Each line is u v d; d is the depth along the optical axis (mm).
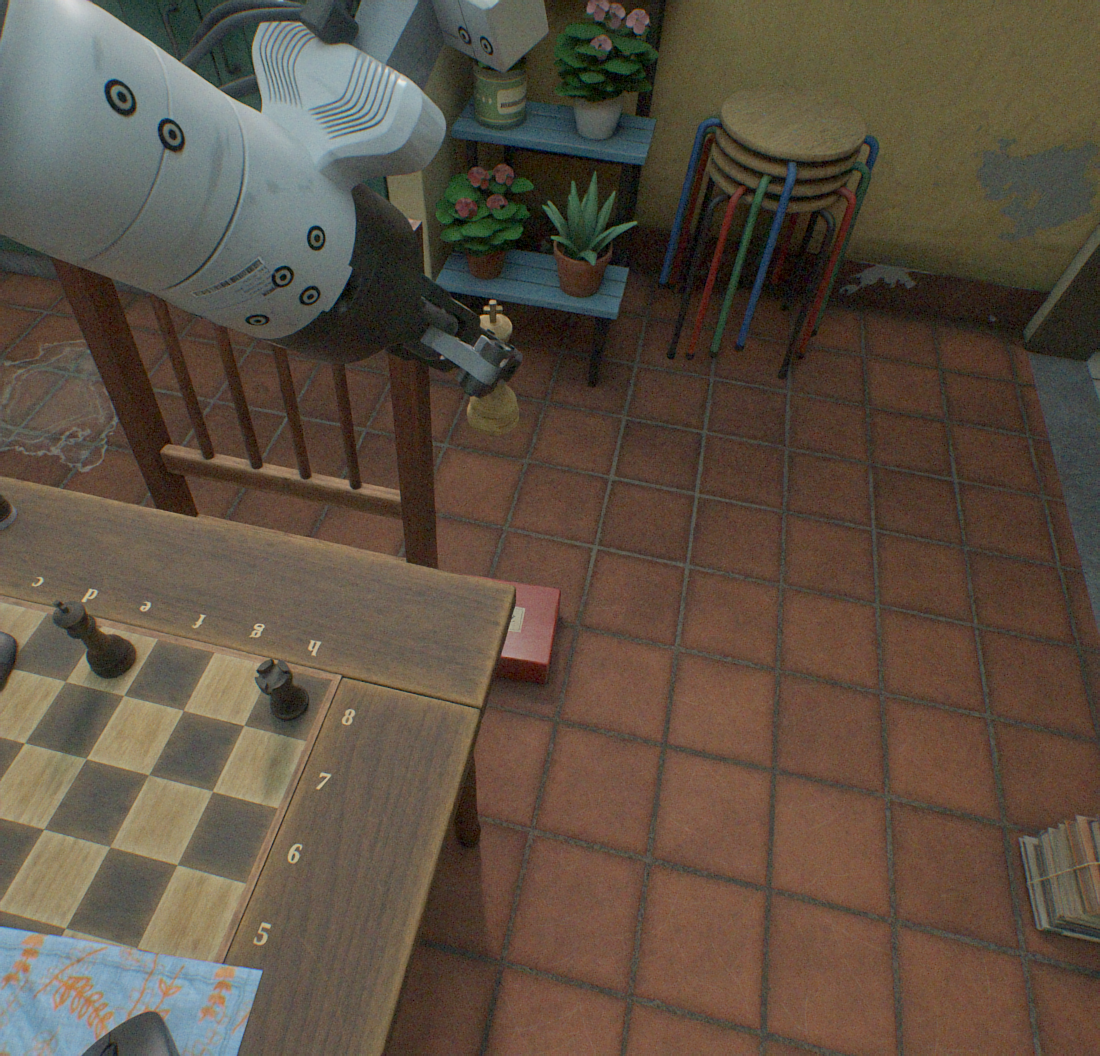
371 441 1738
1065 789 1305
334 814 532
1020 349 2011
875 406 1860
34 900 494
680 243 1930
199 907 494
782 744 1337
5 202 190
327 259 260
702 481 1696
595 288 1673
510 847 1221
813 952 1143
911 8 1537
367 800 539
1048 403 1888
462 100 1693
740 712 1371
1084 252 1828
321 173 255
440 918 1156
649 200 2003
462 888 1182
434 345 329
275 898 499
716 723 1357
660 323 2024
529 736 1332
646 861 1214
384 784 546
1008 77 1594
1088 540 1632
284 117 262
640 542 1590
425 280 334
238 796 537
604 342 1877
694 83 1744
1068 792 1302
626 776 1295
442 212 1569
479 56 257
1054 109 1622
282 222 240
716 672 1417
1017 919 1180
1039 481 1730
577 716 1357
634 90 1481
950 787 1300
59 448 1698
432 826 529
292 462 1693
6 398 1787
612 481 1688
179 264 227
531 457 1723
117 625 615
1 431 1724
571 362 1919
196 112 210
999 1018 1101
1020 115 1645
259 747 559
